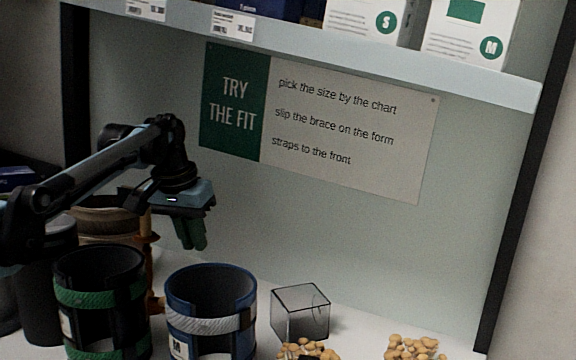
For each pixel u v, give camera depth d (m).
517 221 0.770
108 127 0.479
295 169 0.771
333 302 0.859
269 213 0.801
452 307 0.860
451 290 0.849
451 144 0.763
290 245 0.822
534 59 0.720
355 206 0.797
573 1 0.660
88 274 0.519
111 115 0.737
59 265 0.468
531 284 0.864
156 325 0.628
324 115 0.741
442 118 0.749
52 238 0.479
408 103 0.737
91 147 0.757
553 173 0.798
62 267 0.476
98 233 0.605
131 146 0.427
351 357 0.727
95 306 0.468
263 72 0.716
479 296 0.852
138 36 0.693
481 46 0.507
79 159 0.738
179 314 0.486
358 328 0.808
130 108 0.734
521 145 0.764
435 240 0.817
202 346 0.602
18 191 0.293
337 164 0.769
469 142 0.762
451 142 0.762
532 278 0.860
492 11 0.495
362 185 0.781
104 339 0.563
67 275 0.488
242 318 0.530
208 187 0.662
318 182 0.783
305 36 0.470
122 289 0.486
